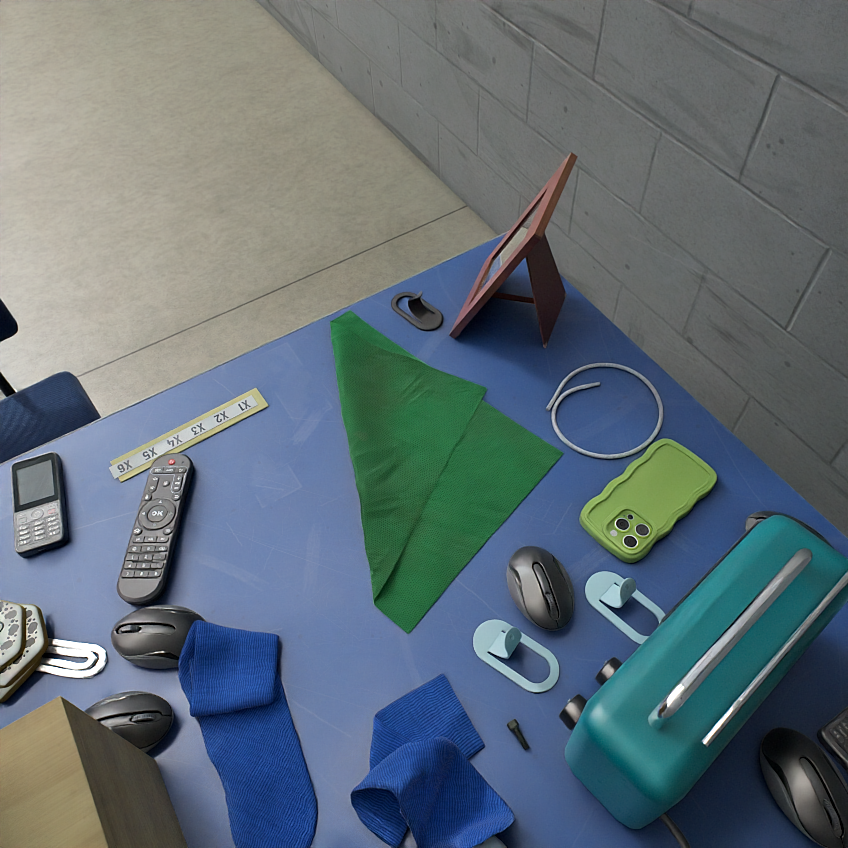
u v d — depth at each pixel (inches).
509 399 35.63
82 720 21.26
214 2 118.79
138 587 29.89
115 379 75.20
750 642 22.47
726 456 33.39
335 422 35.20
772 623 22.78
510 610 29.61
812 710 27.15
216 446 34.64
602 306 74.12
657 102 55.96
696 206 57.27
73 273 84.29
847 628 28.81
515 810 25.58
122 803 21.02
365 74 96.71
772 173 50.14
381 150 95.66
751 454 33.41
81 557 31.62
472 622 29.38
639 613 29.38
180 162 95.50
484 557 30.96
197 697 27.49
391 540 31.32
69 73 108.09
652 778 20.56
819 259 50.04
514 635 27.53
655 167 59.14
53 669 28.71
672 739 20.99
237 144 97.35
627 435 34.21
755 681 21.57
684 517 31.72
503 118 74.18
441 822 25.33
